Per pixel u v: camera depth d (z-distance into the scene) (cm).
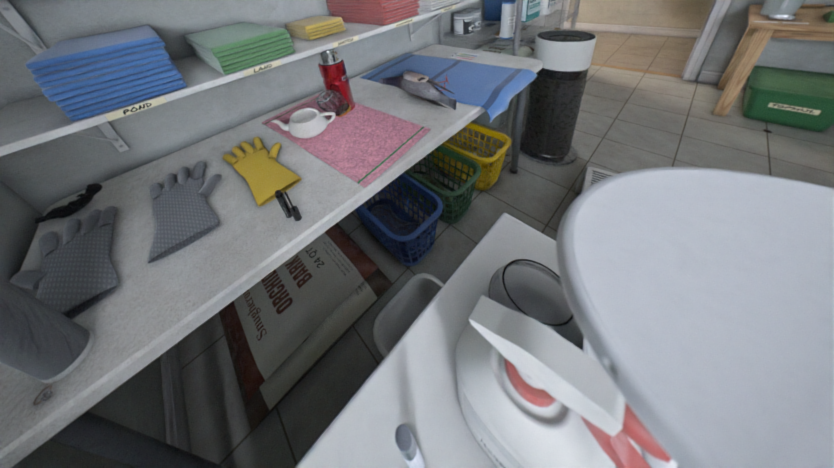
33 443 35.3
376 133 86.0
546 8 179.3
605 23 357.3
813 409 9.2
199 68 74.5
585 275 14.3
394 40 148.8
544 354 16.1
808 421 9.0
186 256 55.2
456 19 158.6
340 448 27.2
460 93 103.2
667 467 17.2
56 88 48.0
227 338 98.3
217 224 60.6
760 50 155.9
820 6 160.5
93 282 50.4
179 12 84.8
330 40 84.9
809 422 9.0
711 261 13.4
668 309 12.3
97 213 66.7
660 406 10.1
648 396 10.4
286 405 83.7
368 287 105.5
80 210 71.5
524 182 150.2
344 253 108.0
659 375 10.7
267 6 101.2
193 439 79.7
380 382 31.1
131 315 46.2
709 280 12.8
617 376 11.5
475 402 21.1
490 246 43.7
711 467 8.8
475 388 21.2
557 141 154.0
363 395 30.3
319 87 125.8
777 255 13.0
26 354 36.3
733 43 198.8
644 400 10.4
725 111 177.1
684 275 13.2
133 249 58.3
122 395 68.5
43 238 60.3
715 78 212.2
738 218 14.7
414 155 75.1
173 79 58.9
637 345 11.6
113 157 84.0
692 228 14.9
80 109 51.2
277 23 105.3
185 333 45.0
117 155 84.6
